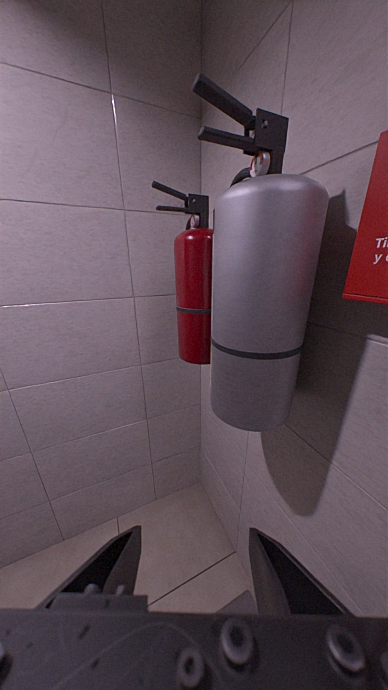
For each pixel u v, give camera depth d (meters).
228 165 0.624
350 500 0.438
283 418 0.431
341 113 0.348
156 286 0.833
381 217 0.274
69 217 0.657
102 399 0.891
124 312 0.815
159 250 0.795
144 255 0.779
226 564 0.960
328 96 0.362
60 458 0.899
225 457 0.945
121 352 0.860
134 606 0.052
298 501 0.574
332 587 0.514
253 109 0.510
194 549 1.010
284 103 0.436
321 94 0.371
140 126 0.657
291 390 0.418
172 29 0.616
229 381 0.408
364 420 0.389
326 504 0.493
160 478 1.178
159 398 1.006
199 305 0.594
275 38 0.432
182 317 0.632
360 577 0.444
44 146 0.587
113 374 0.876
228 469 0.936
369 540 0.415
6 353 0.703
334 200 0.378
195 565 0.957
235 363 0.387
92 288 0.745
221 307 0.378
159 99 0.655
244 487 0.831
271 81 0.455
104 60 0.581
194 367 1.031
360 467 0.409
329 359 0.432
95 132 0.620
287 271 0.316
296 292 0.333
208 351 0.645
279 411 0.415
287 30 0.407
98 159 0.641
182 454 1.188
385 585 0.400
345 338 0.397
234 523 0.965
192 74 0.668
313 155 0.399
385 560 0.393
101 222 0.695
